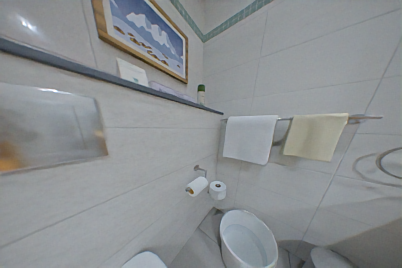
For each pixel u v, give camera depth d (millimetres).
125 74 256
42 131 144
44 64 145
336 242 453
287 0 400
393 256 367
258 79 510
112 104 213
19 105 128
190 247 591
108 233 256
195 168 517
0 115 120
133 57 371
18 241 156
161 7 413
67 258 204
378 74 316
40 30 226
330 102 385
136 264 304
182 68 537
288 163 503
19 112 129
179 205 481
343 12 331
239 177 686
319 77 389
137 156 276
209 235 659
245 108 575
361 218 395
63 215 188
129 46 343
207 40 631
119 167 246
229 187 753
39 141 144
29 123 135
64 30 249
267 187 587
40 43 229
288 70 437
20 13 206
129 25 333
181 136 400
